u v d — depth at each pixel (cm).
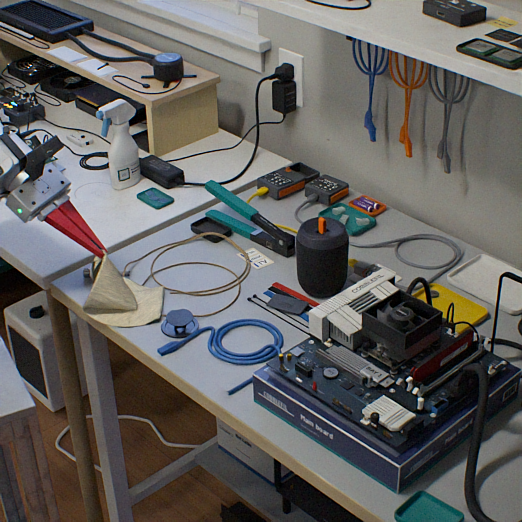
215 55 229.6
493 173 183.2
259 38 213.6
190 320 162.2
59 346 191.6
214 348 160.0
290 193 199.7
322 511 190.8
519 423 143.6
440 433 134.9
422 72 181.9
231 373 154.8
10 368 154.3
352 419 135.7
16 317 255.8
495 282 173.1
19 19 243.5
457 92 176.8
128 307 166.9
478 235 191.9
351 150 208.8
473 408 138.9
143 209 196.7
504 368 144.9
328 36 200.7
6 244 187.2
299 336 162.2
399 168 200.6
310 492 195.1
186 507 234.4
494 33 155.2
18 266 183.9
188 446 250.8
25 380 267.9
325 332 148.9
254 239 185.4
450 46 151.2
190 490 239.0
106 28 258.3
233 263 180.2
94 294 165.3
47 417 261.4
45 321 254.0
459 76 180.2
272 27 211.8
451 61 147.8
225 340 161.7
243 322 164.6
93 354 181.7
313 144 216.8
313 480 137.7
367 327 145.0
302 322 165.3
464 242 184.5
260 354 157.6
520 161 177.4
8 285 312.9
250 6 226.6
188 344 161.0
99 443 195.3
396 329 142.5
